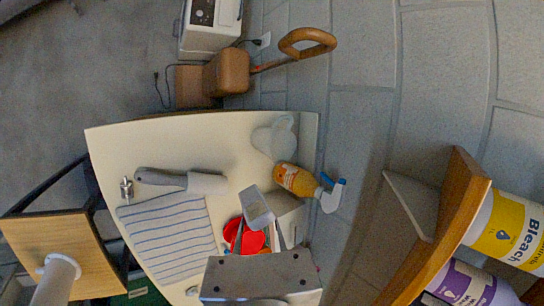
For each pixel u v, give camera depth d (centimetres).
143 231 30.0
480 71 15.1
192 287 42.2
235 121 40.2
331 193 38.1
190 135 34.0
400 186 26.5
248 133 43.5
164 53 81.6
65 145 52.3
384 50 29.3
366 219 41.5
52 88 38.5
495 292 7.3
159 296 57.8
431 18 18.9
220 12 52.0
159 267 33.8
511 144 12.8
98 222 73.6
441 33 18.6
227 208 45.3
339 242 50.7
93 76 56.0
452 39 17.4
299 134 55.2
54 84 38.9
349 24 33.8
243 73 60.4
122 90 71.6
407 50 25.3
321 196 39.1
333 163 48.3
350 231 46.5
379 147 36.0
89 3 35.8
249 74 63.3
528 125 9.7
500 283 7.7
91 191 55.5
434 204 19.8
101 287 26.5
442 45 19.3
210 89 71.3
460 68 18.1
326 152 49.8
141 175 26.0
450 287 12.3
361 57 34.3
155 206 30.3
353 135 41.3
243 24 77.1
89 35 45.0
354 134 41.0
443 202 16.8
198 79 96.1
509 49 9.4
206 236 41.6
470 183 8.6
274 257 15.6
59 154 49.9
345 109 41.6
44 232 15.0
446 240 10.2
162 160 31.1
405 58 26.3
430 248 13.0
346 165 44.7
